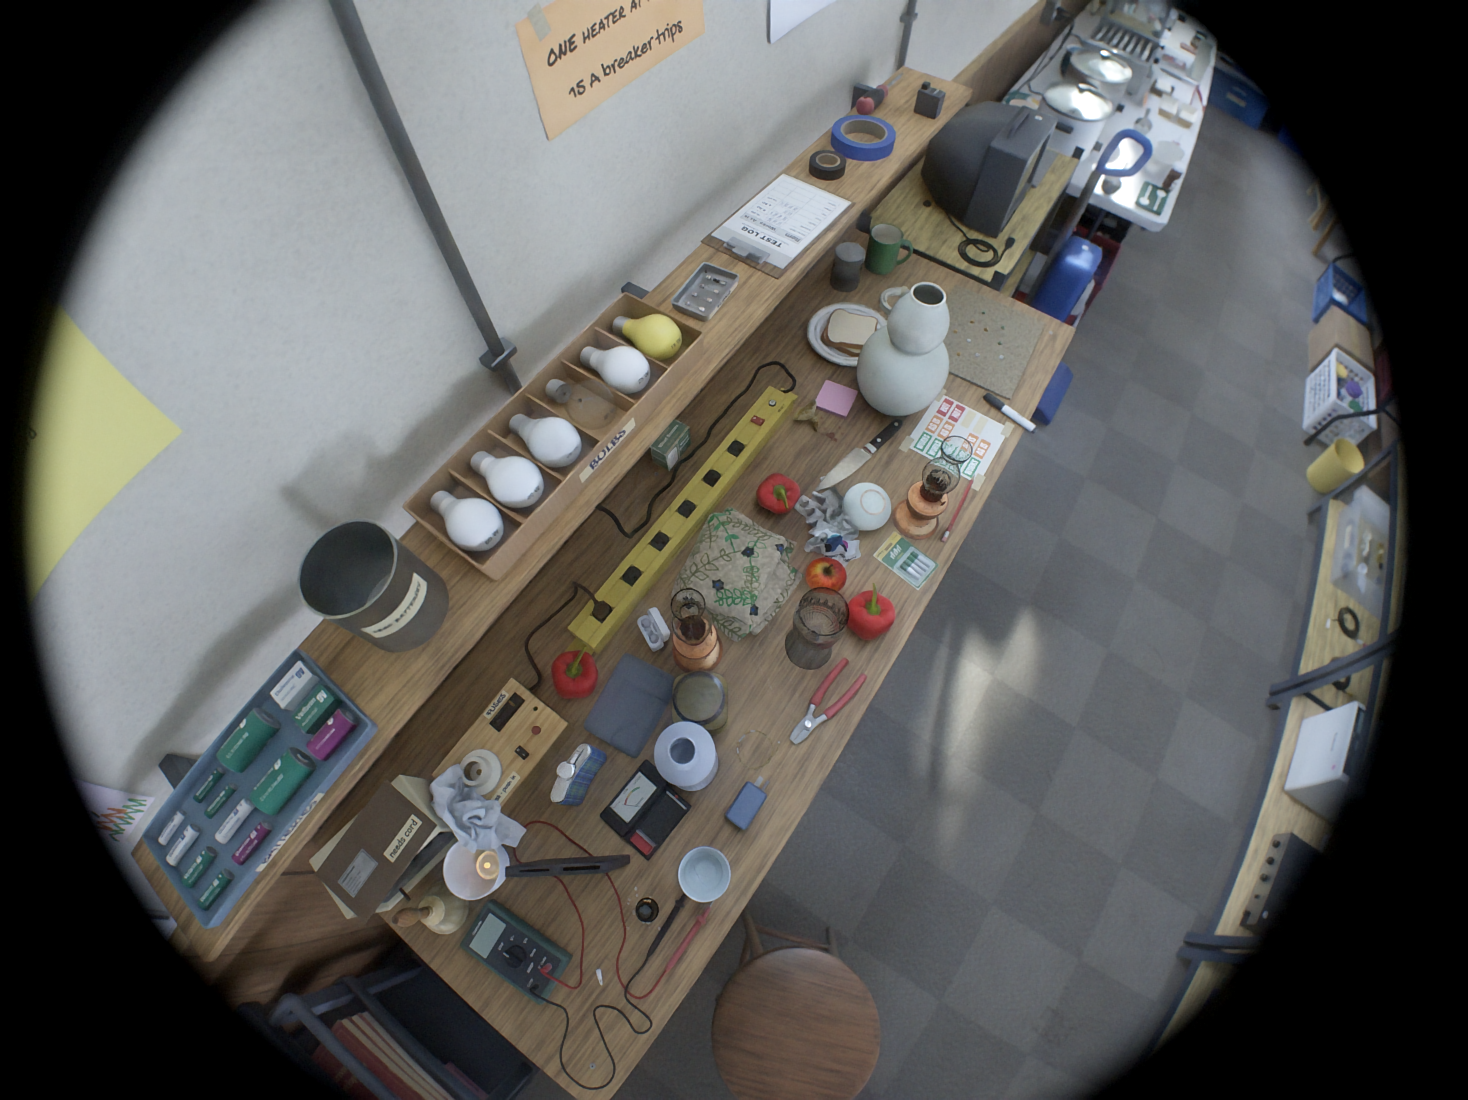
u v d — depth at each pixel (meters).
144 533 0.479
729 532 1.127
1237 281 2.739
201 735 0.639
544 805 0.962
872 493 1.134
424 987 1.408
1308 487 2.187
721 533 1.127
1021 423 1.265
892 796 1.759
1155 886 1.594
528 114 0.601
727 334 0.817
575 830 0.944
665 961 0.854
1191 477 2.224
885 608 1.035
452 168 0.565
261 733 0.559
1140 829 1.672
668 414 0.759
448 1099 1.020
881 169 0.983
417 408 0.695
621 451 0.735
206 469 0.507
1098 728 1.819
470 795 0.908
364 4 0.405
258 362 0.502
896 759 1.807
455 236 0.613
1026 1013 1.468
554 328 0.827
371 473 0.685
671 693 1.033
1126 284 2.717
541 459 0.685
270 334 0.499
